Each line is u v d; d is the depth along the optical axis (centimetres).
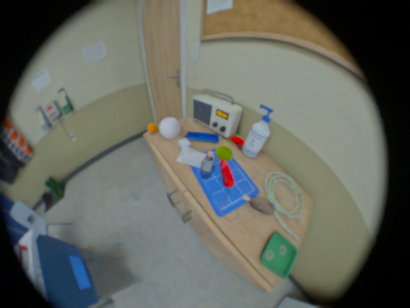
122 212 96.2
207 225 24.6
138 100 131.4
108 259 62.6
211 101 38.3
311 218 28.1
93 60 49.4
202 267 68.6
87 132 106.3
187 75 54.0
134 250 73.9
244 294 47.7
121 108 122.6
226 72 34.8
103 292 37.3
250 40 17.2
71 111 65.8
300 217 22.6
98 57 50.8
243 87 33.7
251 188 30.1
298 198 27.0
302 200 25.7
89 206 94.3
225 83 39.1
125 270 59.8
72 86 52.1
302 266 33.1
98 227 81.1
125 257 68.1
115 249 70.9
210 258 73.6
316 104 14.7
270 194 27.4
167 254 75.2
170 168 35.1
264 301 37.5
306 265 29.8
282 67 16.9
